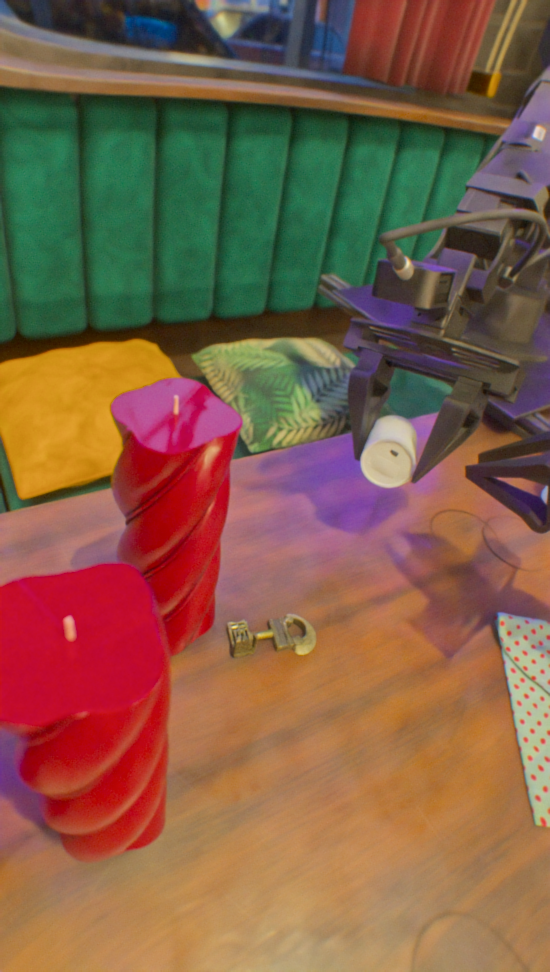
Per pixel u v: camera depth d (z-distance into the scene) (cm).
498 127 129.9
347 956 29.0
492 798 36.5
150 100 98.0
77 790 21.7
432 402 130.7
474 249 44.9
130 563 35.5
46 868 30.0
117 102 94.7
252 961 28.3
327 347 123.7
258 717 39.1
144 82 89.9
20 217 99.8
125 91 89.4
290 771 36.6
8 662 18.9
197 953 28.3
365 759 37.8
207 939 28.7
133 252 115.0
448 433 42.7
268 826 33.7
